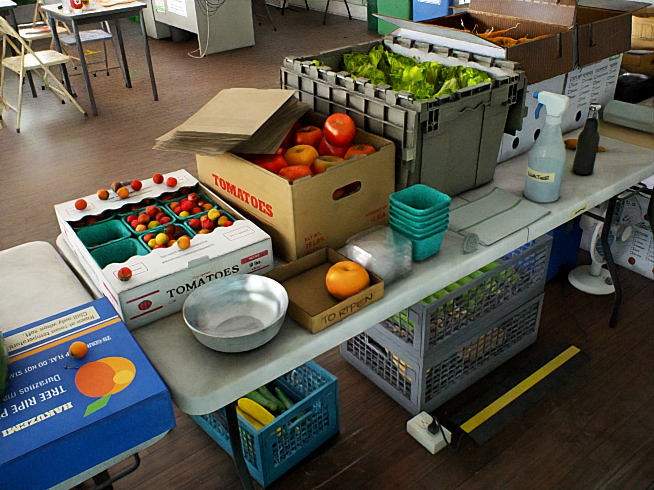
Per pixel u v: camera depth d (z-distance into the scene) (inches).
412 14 247.01
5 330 47.67
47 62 171.26
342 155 58.09
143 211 57.57
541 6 72.43
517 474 69.01
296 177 51.41
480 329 77.05
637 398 78.19
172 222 56.00
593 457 70.63
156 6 256.75
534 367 83.17
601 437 73.06
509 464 70.21
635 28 103.47
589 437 73.12
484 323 77.09
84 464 35.40
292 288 50.88
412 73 65.44
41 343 40.92
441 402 78.10
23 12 305.49
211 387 41.49
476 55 65.62
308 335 45.85
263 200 53.61
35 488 34.13
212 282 47.51
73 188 138.94
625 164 70.02
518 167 70.36
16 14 303.96
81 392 36.80
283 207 51.47
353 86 59.71
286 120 59.37
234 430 53.81
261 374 43.26
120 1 184.14
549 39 67.85
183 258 49.04
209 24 235.21
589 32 73.21
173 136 54.18
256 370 42.95
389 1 250.68
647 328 89.91
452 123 58.41
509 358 85.23
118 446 36.28
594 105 64.30
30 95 202.97
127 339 40.95
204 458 72.49
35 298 51.26
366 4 268.79
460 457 71.29
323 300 49.28
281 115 59.23
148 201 60.37
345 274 47.84
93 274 51.47
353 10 292.22
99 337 41.24
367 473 69.85
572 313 93.56
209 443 74.40
